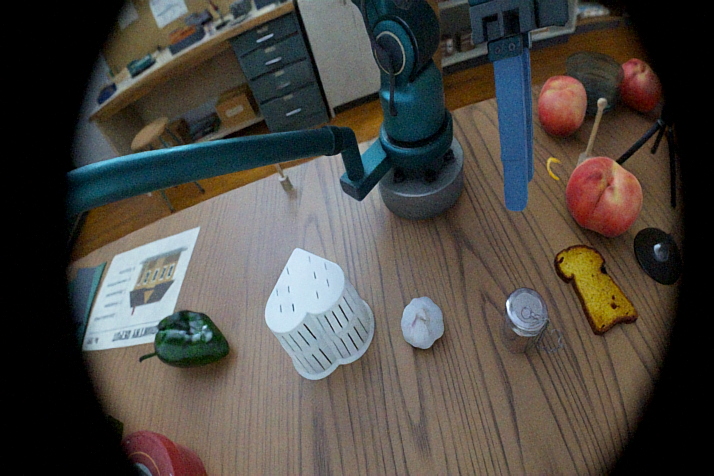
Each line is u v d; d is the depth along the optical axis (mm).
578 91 419
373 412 303
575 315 307
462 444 266
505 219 405
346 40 1869
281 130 2199
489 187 446
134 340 436
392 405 303
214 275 479
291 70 1907
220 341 368
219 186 2078
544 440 249
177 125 2276
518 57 170
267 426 318
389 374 323
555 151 457
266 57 1819
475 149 504
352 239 452
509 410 273
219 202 600
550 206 399
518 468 242
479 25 169
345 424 302
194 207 615
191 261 514
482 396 287
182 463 265
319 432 303
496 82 184
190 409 348
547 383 277
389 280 393
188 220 593
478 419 276
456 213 432
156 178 187
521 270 355
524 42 206
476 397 288
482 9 164
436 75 361
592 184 315
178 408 351
